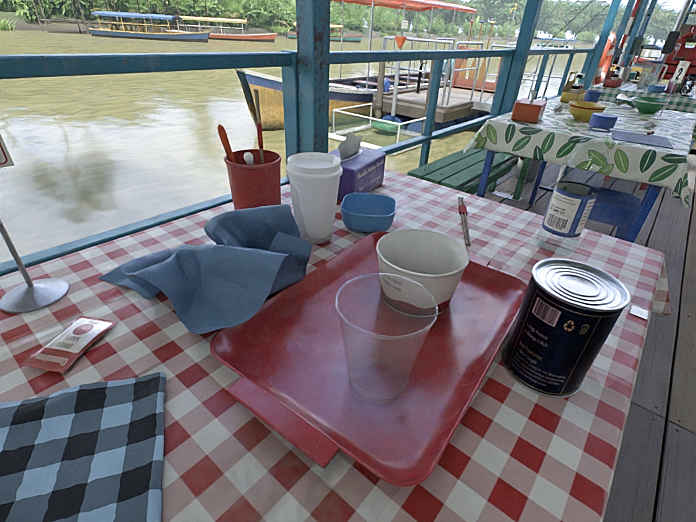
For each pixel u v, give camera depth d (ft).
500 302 1.698
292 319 1.530
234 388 1.151
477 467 1.063
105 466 0.997
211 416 1.158
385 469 1.017
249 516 0.929
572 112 5.659
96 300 1.590
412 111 20.675
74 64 2.712
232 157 2.112
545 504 0.988
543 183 10.514
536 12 8.048
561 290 1.160
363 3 26.020
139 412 1.134
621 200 5.565
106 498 0.931
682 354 4.994
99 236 3.360
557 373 1.225
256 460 1.049
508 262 2.033
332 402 1.204
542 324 1.185
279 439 1.105
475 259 1.881
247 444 1.087
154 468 0.981
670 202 9.774
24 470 0.980
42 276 1.714
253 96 18.986
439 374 1.324
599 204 5.470
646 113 6.558
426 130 7.128
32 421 1.092
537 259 2.074
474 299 1.707
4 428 1.068
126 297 1.617
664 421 4.085
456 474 1.043
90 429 1.086
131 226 3.547
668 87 9.361
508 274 1.778
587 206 1.947
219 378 1.281
